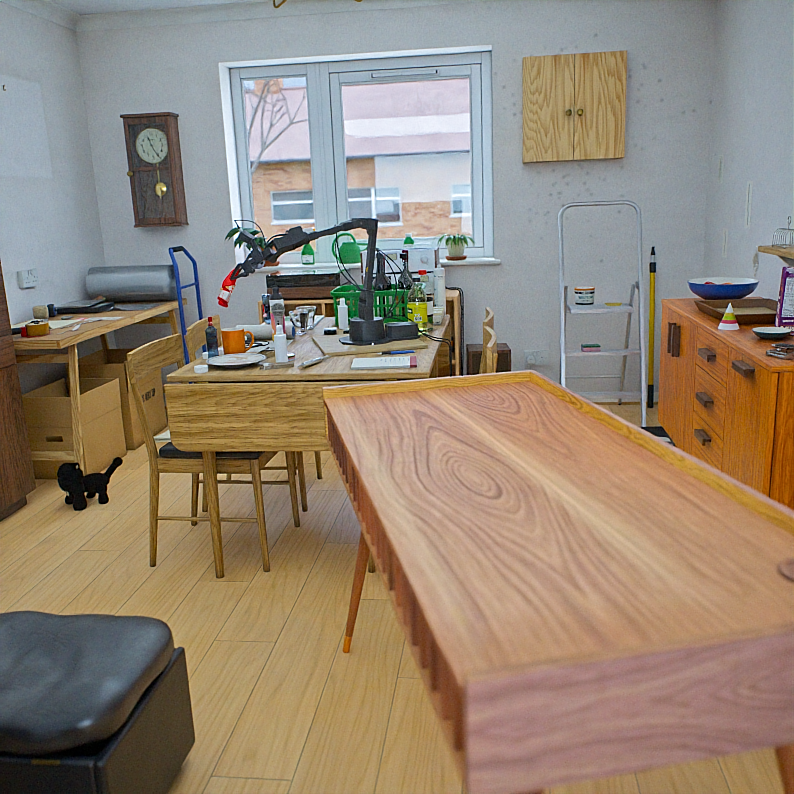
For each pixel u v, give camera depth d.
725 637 0.876
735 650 0.878
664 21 4.365
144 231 5.004
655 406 4.808
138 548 3.092
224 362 2.721
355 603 2.241
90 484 3.551
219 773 1.841
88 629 1.735
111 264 5.083
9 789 1.480
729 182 4.119
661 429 4.171
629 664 0.855
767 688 0.899
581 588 1.057
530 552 1.170
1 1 4.027
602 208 4.640
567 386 4.918
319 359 2.662
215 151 4.830
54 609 2.641
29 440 3.909
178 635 2.447
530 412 1.925
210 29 4.663
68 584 2.816
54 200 4.505
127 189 4.953
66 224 4.629
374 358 2.664
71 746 1.453
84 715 1.454
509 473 1.507
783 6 3.331
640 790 1.734
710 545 1.168
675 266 4.669
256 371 2.577
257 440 2.561
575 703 0.853
